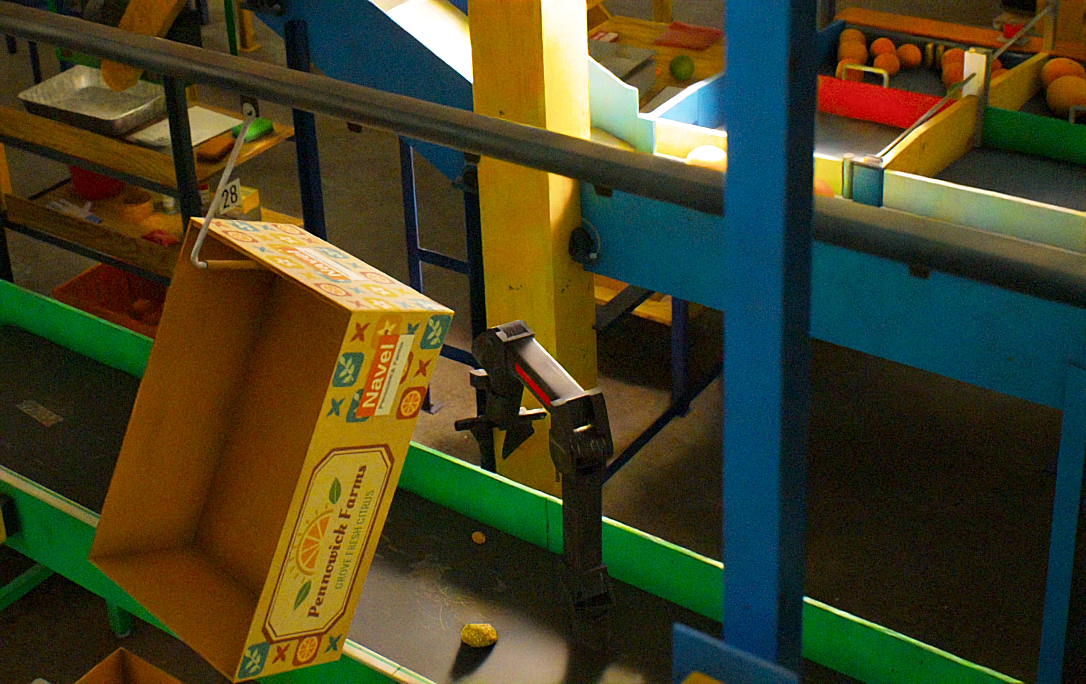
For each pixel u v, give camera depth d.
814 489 4.397
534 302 3.767
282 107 7.069
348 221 6.046
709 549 4.211
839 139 4.152
